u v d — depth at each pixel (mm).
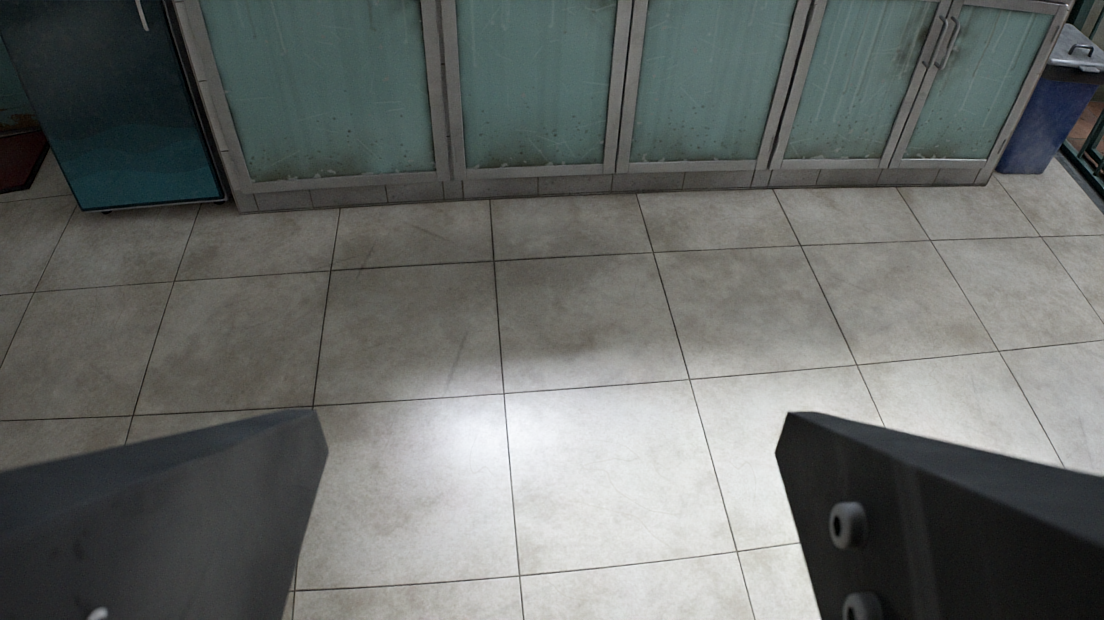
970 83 1795
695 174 1949
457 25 1527
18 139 2049
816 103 1798
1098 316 1756
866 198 2023
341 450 1392
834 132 1875
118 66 1479
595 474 1389
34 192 1884
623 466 1404
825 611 100
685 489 1375
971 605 63
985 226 1976
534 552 1275
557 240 1830
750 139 1862
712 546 1298
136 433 1380
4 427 1357
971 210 2022
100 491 59
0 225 1784
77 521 53
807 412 120
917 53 1711
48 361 1484
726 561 1278
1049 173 2196
